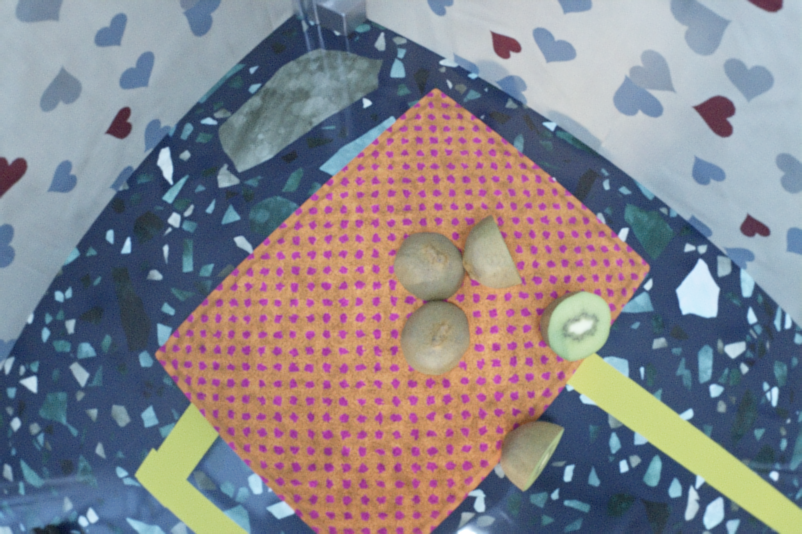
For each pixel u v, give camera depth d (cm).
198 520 33.8
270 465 35.2
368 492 34.7
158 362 37.8
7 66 22.7
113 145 38.5
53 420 35.7
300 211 41.4
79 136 33.9
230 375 37.2
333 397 36.9
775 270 36.4
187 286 39.8
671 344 38.4
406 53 47.1
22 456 34.3
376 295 39.3
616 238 40.8
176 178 42.9
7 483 33.2
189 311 39.2
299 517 34.3
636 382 37.4
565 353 34.9
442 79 46.1
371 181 42.2
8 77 23.4
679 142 34.9
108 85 33.5
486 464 35.3
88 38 28.3
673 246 41.1
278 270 39.9
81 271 40.2
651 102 33.8
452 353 35.1
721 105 28.5
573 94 39.6
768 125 26.2
